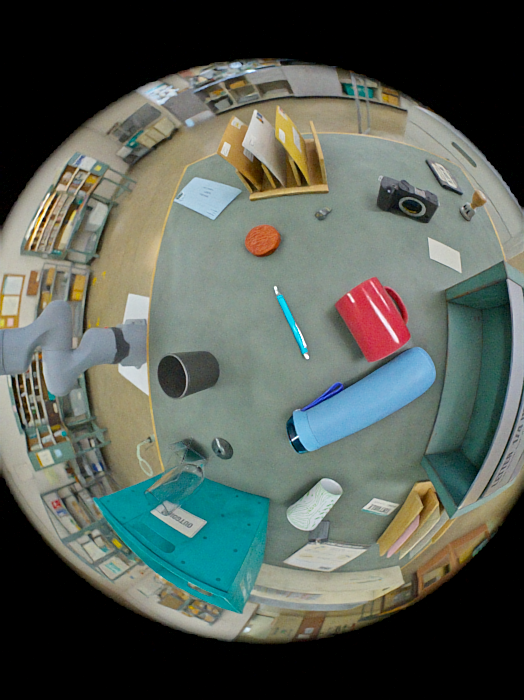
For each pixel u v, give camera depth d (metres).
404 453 0.266
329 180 0.280
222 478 0.399
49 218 0.820
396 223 0.249
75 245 1.738
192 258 0.391
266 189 0.316
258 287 0.344
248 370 0.358
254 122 0.170
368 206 0.263
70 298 1.878
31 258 0.848
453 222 0.191
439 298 0.236
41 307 1.264
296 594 0.251
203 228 0.380
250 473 0.372
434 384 0.247
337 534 0.309
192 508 0.286
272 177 0.277
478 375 0.200
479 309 0.193
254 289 0.347
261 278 0.341
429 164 0.162
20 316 0.911
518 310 0.056
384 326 0.209
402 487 0.262
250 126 0.167
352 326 0.243
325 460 0.319
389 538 0.221
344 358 0.303
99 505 0.174
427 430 0.251
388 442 0.279
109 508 0.184
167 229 0.422
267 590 0.288
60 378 0.261
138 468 1.865
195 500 0.316
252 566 0.226
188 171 0.402
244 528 0.252
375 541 0.270
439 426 0.236
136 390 1.664
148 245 1.548
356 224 0.277
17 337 0.127
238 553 0.183
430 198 0.158
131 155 1.774
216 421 0.389
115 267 1.799
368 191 0.257
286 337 0.333
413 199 0.183
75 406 1.880
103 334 0.405
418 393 0.207
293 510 0.292
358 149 0.238
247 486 0.378
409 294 0.258
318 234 0.302
